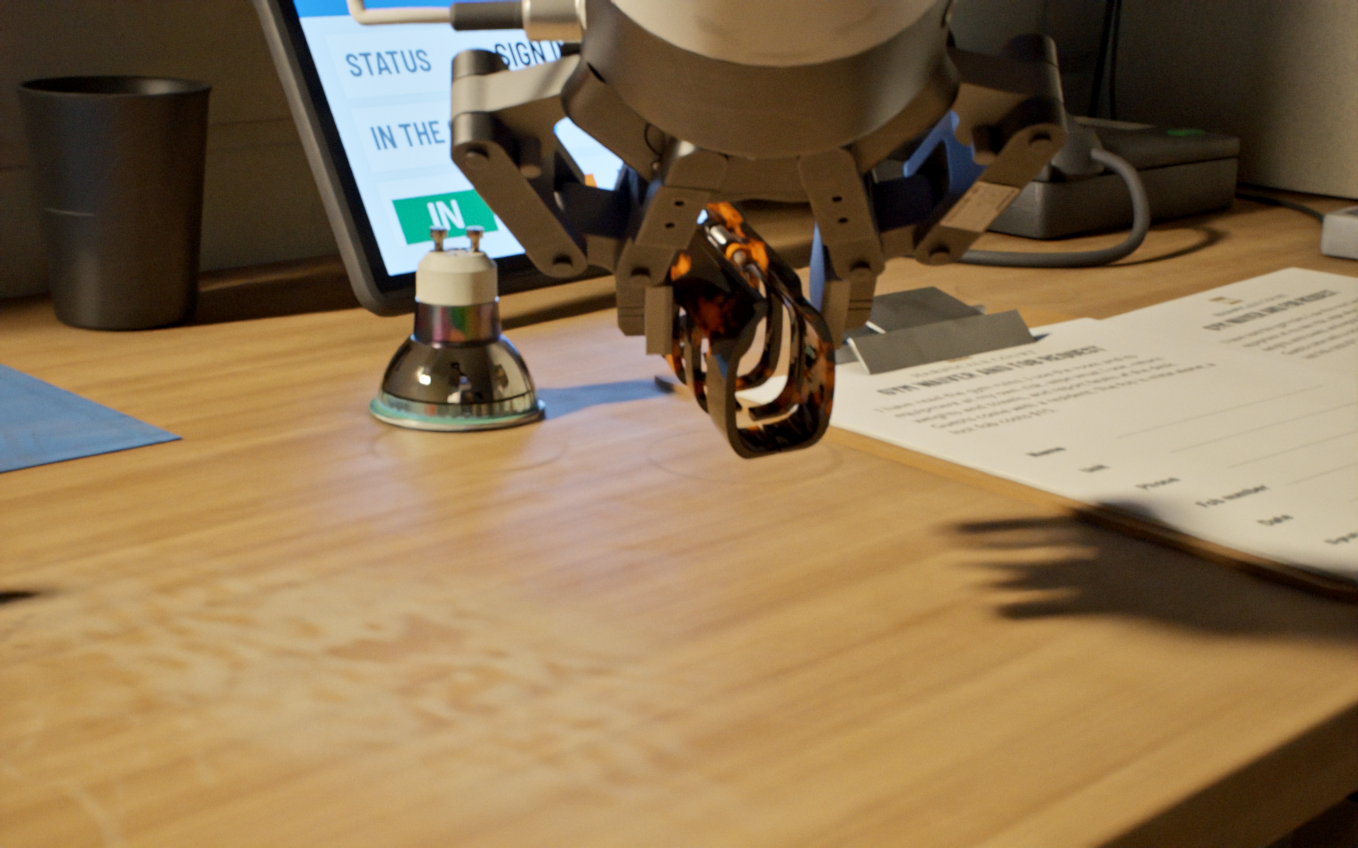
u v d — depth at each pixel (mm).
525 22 407
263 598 554
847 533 622
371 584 567
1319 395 782
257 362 815
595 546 604
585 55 409
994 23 1418
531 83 431
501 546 602
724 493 659
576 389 786
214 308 911
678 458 697
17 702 482
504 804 436
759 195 456
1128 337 873
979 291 994
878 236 471
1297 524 624
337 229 836
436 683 500
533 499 647
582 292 967
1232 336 907
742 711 488
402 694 492
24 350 825
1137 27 1395
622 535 615
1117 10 1346
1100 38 1514
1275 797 481
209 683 496
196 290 884
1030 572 591
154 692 490
